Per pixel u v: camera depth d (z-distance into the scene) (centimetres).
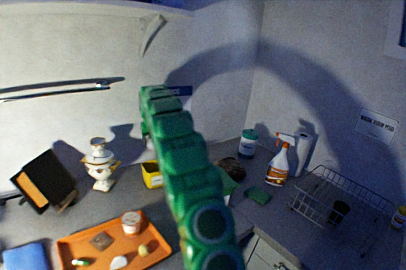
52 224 59.1
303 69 104.6
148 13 64.3
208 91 114.9
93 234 59.2
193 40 95.7
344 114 90.7
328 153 101.3
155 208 75.3
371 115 79.3
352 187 91.7
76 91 66.6
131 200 77.5
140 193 82.1
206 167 39.7
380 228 65.1
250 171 106.6
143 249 55.7
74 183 70.4
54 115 70.6
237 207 80.2
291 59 109.2
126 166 99.0
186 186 36.9
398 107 68.2
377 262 52.3
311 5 90.8
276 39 114.0
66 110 73.0
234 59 117.2
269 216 76.3
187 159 39.8
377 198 80.6
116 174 91.8
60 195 62.8
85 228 61.0
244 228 69.9
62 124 73.9
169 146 41.1
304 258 57.7
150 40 83.0
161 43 86.6
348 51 82.3
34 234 53.3
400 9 55.6
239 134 149.4
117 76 80.9
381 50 69.2
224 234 33.3
